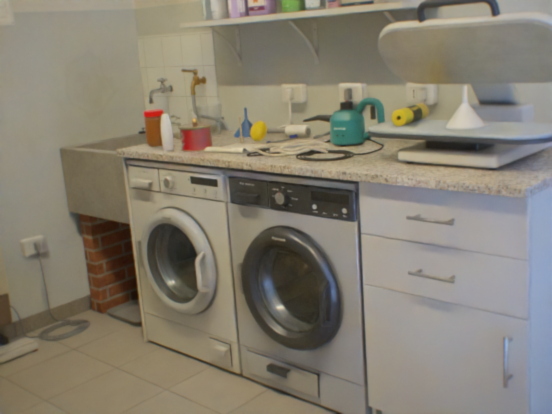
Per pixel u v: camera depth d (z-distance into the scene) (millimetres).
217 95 3471
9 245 3390
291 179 2445
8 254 3392
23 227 3432
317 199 2381
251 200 2562
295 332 2565
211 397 2741
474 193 1990
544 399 2111
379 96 2848
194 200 2828
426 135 2177
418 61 2340
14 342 3288
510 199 1921
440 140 2144
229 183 2661
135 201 3103
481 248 2012
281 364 2683
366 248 2291
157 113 3033
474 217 2005
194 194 2813
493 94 2365
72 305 3665
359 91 2858
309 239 2464
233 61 3358
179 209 2919
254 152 2654
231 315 2827
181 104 3667
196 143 2857
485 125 2202
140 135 3808
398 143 2691
